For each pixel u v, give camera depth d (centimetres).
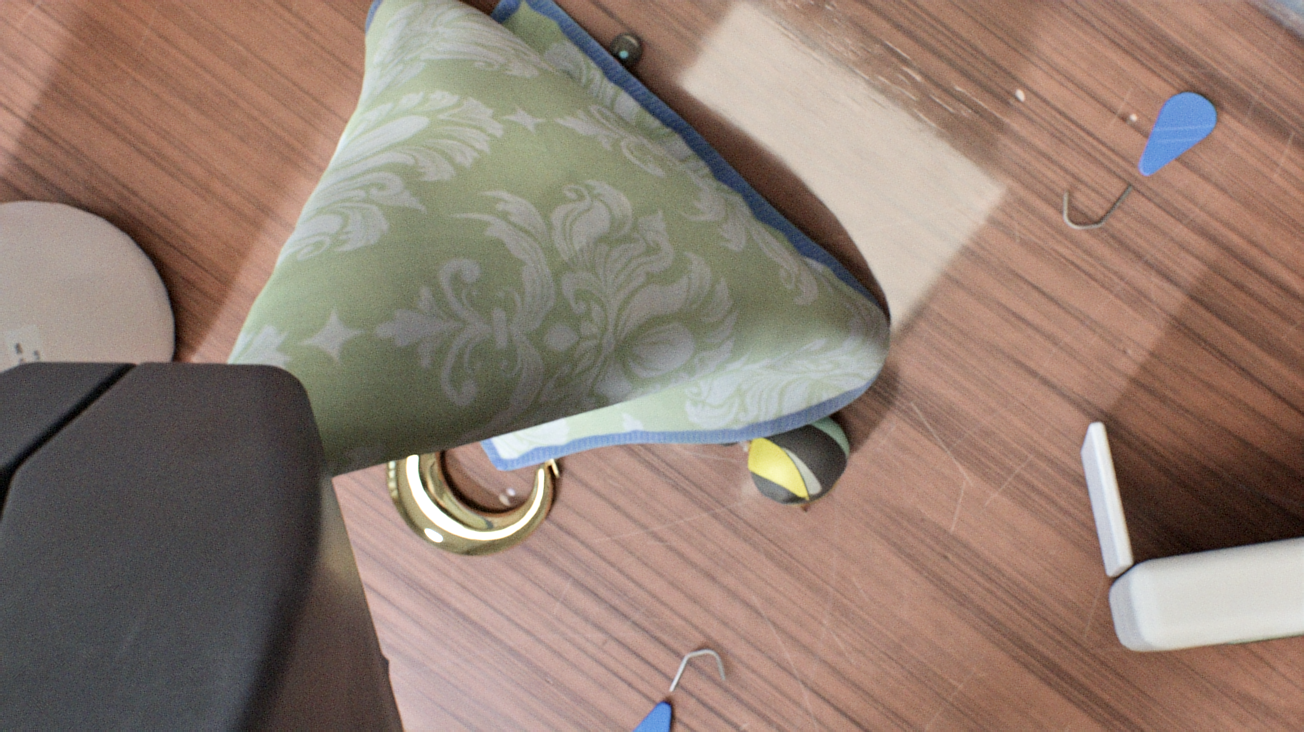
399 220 20.4
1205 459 32.5
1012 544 33.6
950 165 32.0
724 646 35.4
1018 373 32.7
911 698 34.9
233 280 35.4
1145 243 31.7
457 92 24.3
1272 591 26.3
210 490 11.7
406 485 35.0
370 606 36.7
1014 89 31.4
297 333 17.9
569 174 23.5
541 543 35.6
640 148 25.8
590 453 34.9
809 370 31.0
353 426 17.6
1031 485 33.3
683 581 35.2
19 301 29.6
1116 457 32.8
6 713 9.3
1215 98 30.8
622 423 33.6
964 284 32.5
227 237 35.2
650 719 35.9
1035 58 31.2
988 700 34.6
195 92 34.5
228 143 34.6
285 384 13.9
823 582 34.6
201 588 10.4
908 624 34.5
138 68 34.6
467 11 29.2
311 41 33.7
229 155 34.7
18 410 13.4
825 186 32.5
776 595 34.9
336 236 19.9
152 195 35.2
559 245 22.0
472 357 19.6
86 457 12.4
